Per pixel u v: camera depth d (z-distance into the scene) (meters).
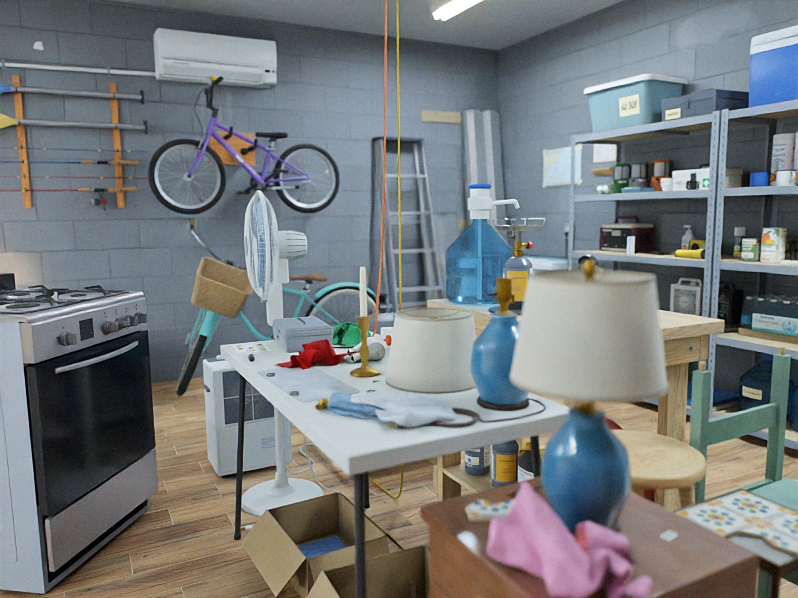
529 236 5.415
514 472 2.271
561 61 4.914
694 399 1.580
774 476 1.767
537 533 0.975
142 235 4.444
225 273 4.179
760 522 1.294
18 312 1.894
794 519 1.305
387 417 1.398
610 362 1.000
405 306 5.167
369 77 5.087
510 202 2.442
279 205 4.868
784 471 2.900
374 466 1.233
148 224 4.454
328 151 4.999
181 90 4.454
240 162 4.390
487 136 5.530
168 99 4.422
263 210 2.350
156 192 4.158
